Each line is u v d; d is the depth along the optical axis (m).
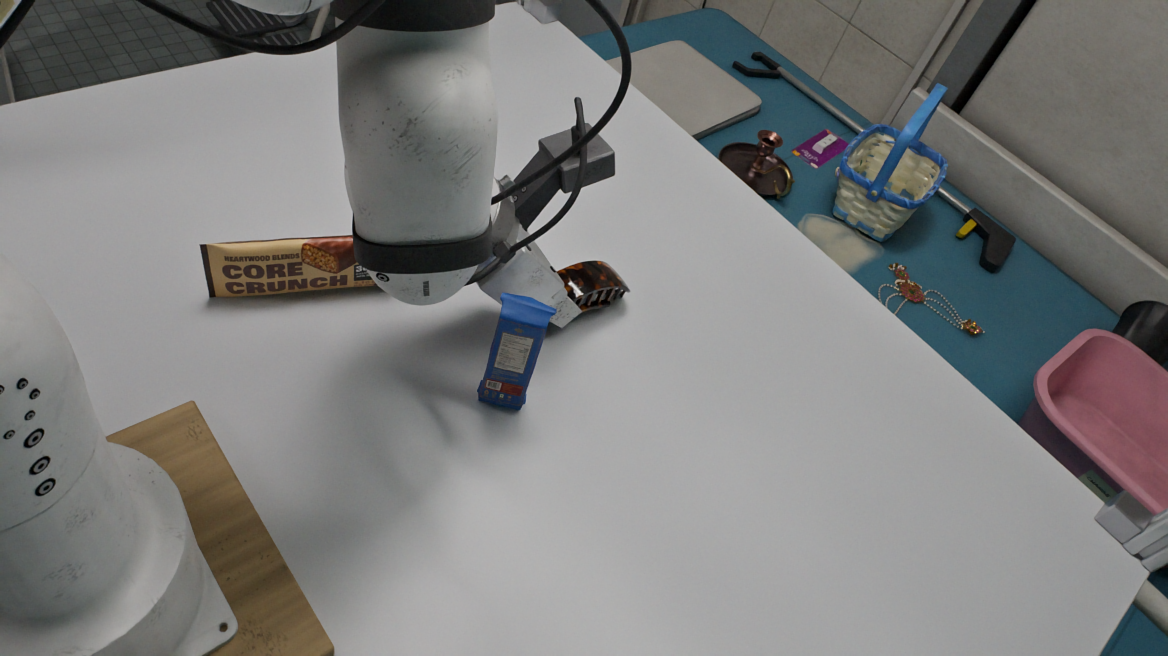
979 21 1.430
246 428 0.553
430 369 0.621
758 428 0.655
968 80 1.488
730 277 0.769
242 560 0.477
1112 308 1.399
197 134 0.734
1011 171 1.451
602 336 0.683
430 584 0.511
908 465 0.665
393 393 0.599
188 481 0.502
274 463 0.541
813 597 0.565
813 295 0.780
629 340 0.687
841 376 0.716
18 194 0.641
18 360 0.256
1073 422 1.164
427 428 0.586
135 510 0.397
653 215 0.805
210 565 0.471
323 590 0.493
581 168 0.506
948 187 1.521
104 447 0.342
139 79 0.767
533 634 0.504
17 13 0.344
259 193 0.703
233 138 0.741
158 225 0.653
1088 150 1.381
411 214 0.414
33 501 0.297
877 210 1.293
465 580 0.518
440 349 0.636
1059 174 1.434
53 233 0.624
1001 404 1.160
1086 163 1.391
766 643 0.535
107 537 0.357
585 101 0.911
